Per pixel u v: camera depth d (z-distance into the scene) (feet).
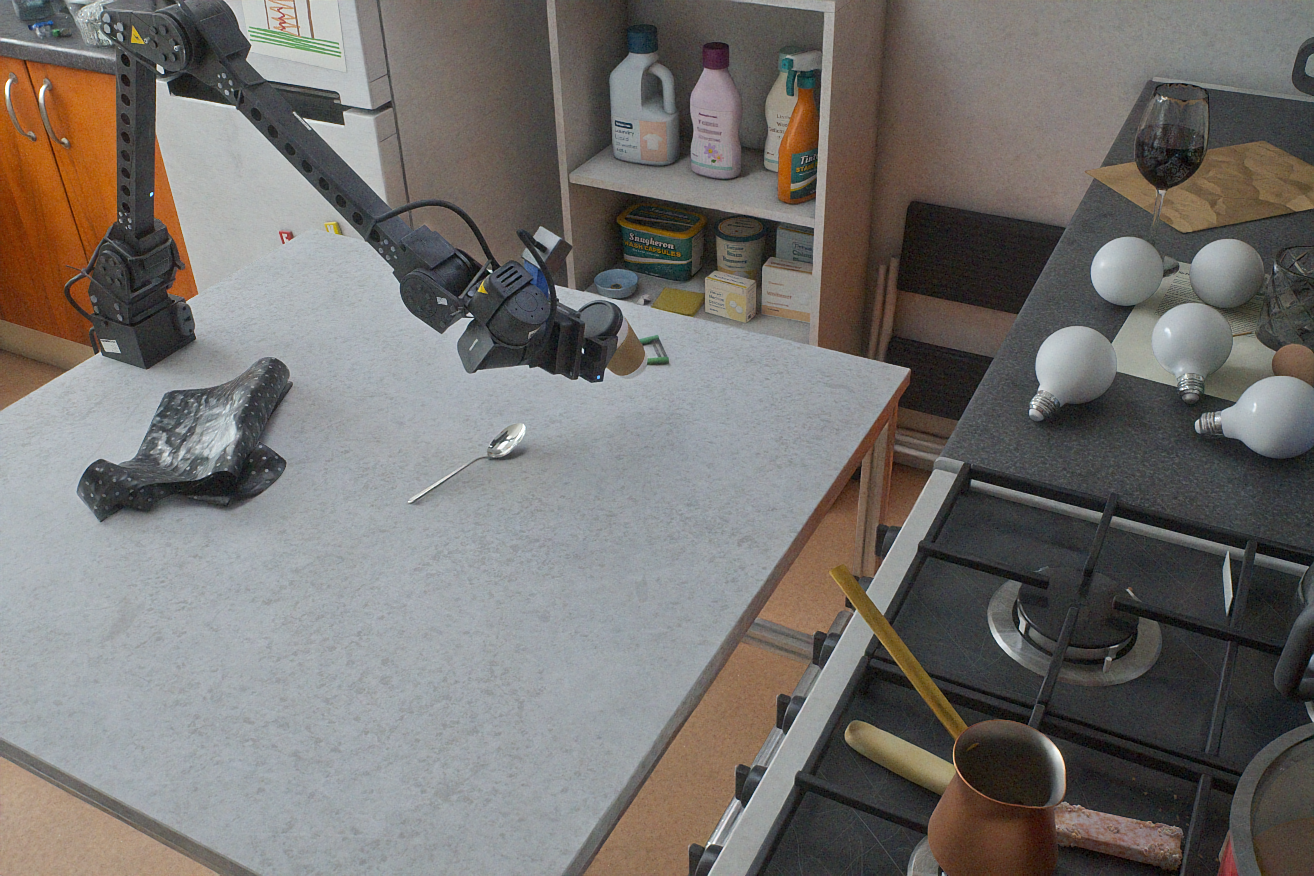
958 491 3.740
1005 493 3.857
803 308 8.000
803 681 3.937
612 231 8.658
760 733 6.936
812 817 2.896
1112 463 3.921
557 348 4.585
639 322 5.840
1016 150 7.415
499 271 4.330
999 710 3.024
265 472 4.881
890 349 8.253
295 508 4.732
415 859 3.409
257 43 6.928
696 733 6.949
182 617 4.243
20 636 4.185
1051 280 4.937
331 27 6.622
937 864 2.765
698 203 7.585
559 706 3.862
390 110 6.936
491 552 4.485
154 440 5.126
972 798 2.477
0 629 4.216
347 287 6.217
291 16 6.710
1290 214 5.383
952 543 3.697
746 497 4.711
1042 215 7.552
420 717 3.840
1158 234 5.252
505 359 4.506
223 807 3.572
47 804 6.649
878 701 3.188
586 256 8.409
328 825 3.511
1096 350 4.040
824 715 3.124
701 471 4.856
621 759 3.681
